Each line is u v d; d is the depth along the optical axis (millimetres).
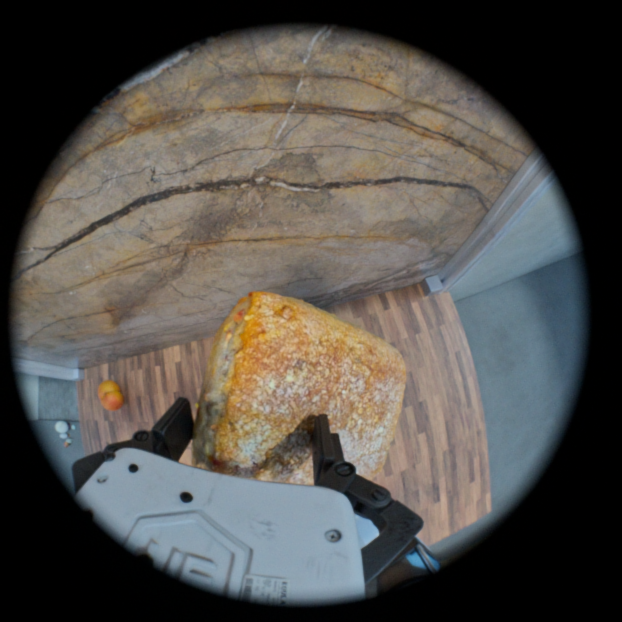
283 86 79
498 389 988
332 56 61
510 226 206
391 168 159
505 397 956
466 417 363
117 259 173
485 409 965
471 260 312
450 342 426
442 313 450
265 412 113
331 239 255
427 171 161
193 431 116
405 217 234
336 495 55
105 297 220
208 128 96
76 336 280
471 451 330
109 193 104
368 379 161
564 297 1075
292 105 94
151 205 137
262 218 197
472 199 202
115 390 419
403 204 211
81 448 1061
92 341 325
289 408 120
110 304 239
